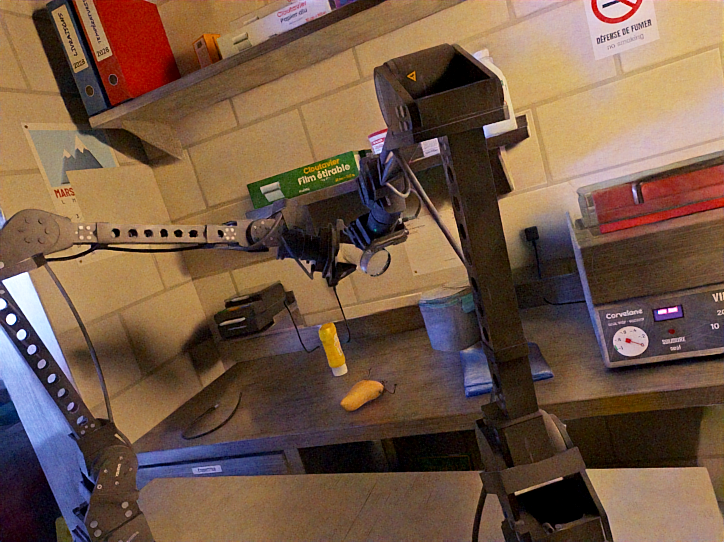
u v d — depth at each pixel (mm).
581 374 1079
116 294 1622
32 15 1565
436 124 432
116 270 1642
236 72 1440
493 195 458
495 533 667
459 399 1131
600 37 1361
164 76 1649
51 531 2090
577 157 1452
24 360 794
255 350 1923
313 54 1494
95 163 1657
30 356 787
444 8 1436
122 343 1604
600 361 1111
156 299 1771
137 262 1729
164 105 1559
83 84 1521
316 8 1302
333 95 1616
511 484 516
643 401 950
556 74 1416
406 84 486
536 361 1172
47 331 1406
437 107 430
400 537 712
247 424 1347
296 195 1476
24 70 1499
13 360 1476
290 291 1824
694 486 647
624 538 601
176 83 1448
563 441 531
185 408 1621
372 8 1251
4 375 1503
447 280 1657
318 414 1275
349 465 1551
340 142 1647
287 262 1815
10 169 1393
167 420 1562
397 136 476
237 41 1385
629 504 649
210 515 911
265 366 1805
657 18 1316
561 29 1386
